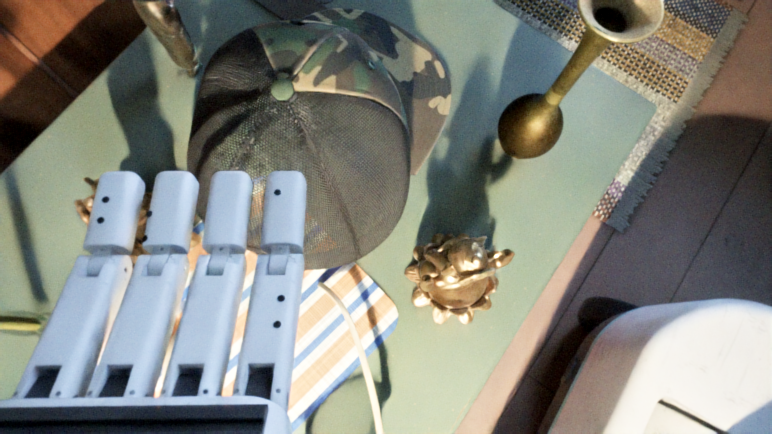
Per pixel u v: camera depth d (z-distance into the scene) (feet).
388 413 1.325
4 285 1.355
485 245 1.448
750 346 1.812
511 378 2.950
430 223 1.456
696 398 1.758
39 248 1.383
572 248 3.160
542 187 1.500
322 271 1.401
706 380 1.775
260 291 0.534
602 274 3.128
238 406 0.412
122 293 0.570
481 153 1.517
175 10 1.265
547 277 1.435
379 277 1.411
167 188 0.597
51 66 1.826
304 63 1.081
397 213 1.341
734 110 3.453
